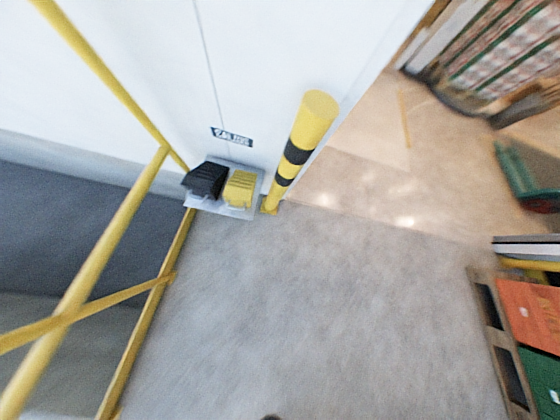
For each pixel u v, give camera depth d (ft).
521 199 6.976
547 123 11.315
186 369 2.642
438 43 7.167
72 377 2.801
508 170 7.119
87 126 2.490
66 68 1.527
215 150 2.457
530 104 7.460
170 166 3.446
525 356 3.648
